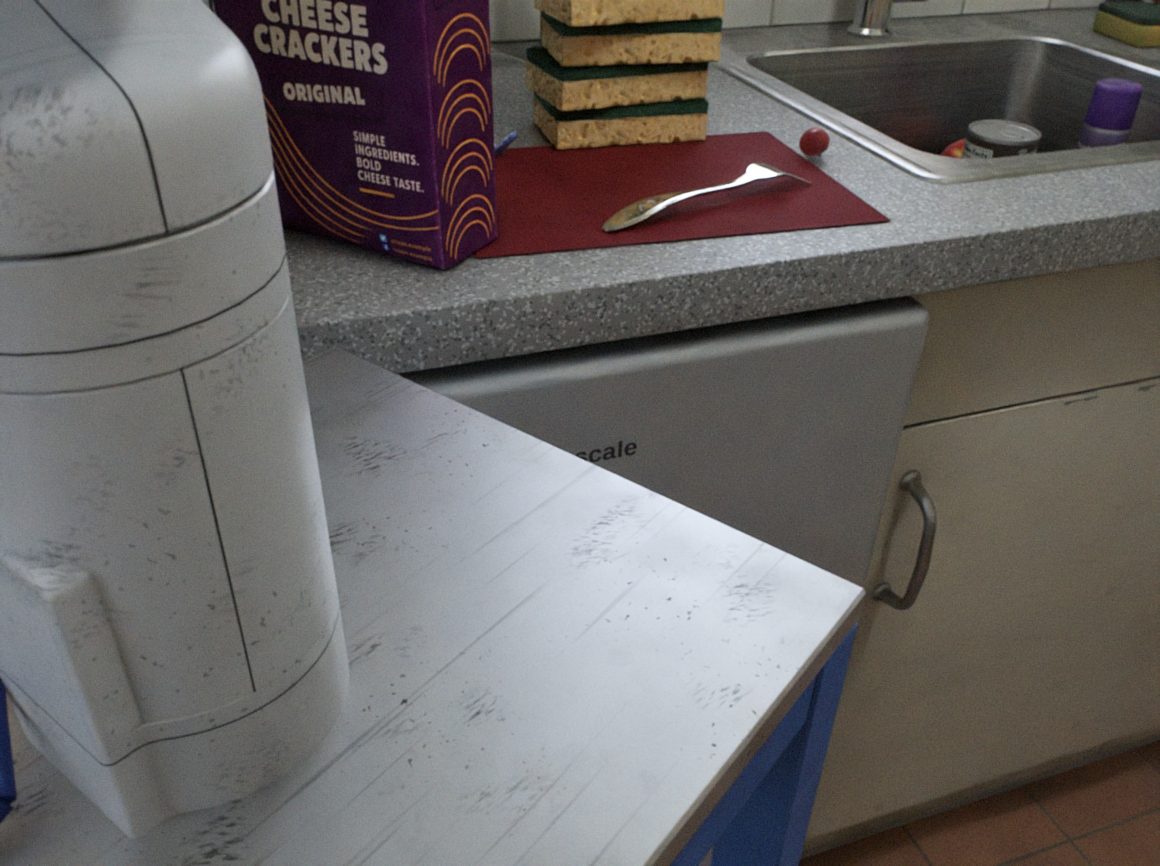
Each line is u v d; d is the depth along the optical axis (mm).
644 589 375
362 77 573
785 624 362
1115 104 1051
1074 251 733
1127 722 1267
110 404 218
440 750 313
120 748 267
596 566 386
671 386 674
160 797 285
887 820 1330
